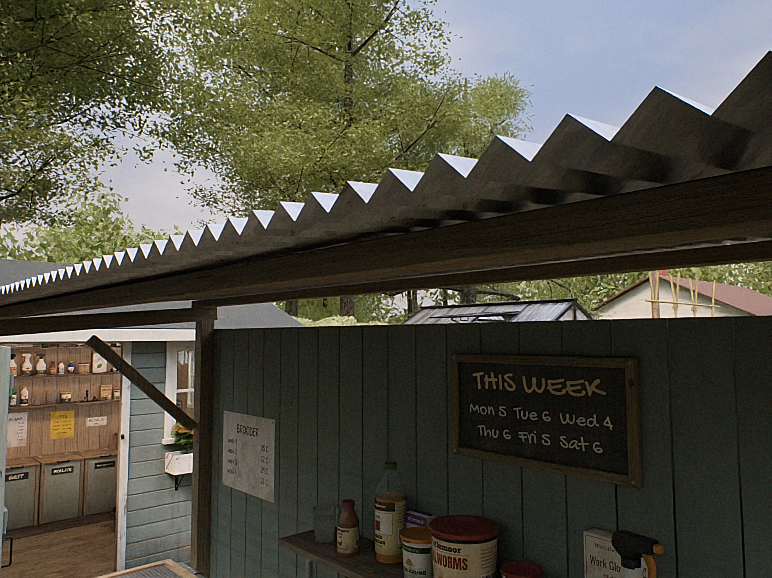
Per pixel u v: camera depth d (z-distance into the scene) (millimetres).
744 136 333
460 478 1593
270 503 2262
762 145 355
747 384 1106
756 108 250
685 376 1186
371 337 1882
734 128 319
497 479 1505
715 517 1136
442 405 1651
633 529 1248
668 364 1214
